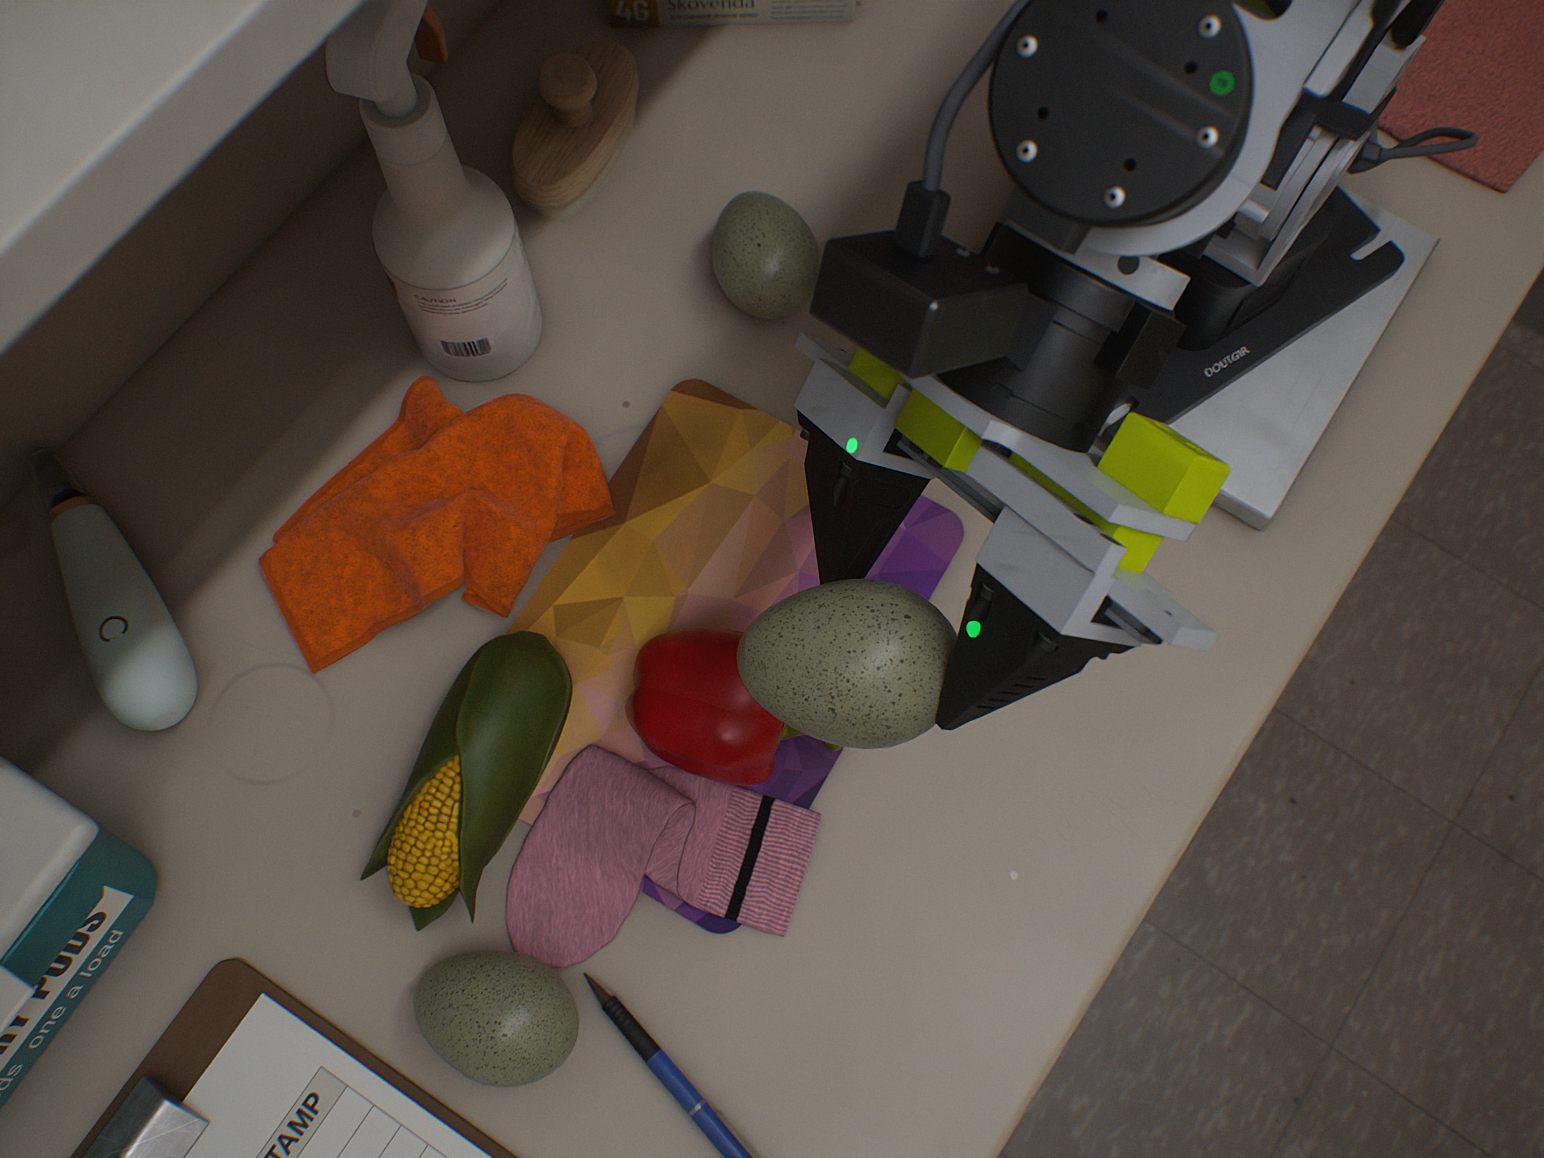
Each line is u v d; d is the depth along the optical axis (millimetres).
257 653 731
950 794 711
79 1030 666
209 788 706
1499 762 1654
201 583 743
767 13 864
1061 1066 1532
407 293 704
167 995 672
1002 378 428
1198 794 713
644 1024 671
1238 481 753
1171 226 378
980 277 378
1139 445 423
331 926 684
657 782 691
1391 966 1573
